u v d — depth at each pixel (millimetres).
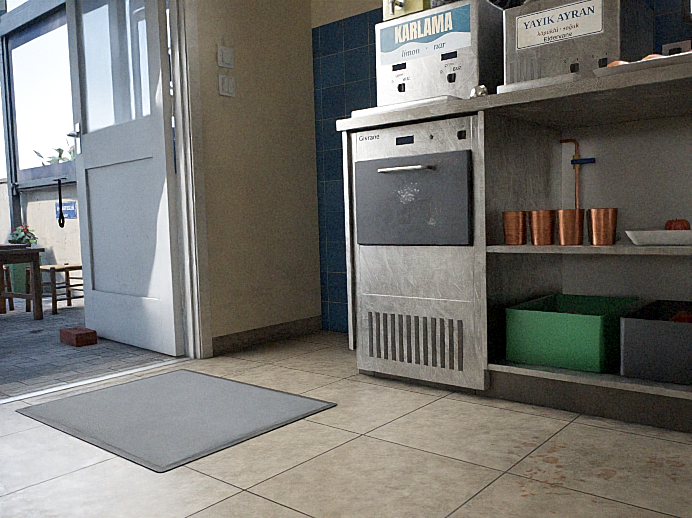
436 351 1952
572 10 1763
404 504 1200
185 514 1186
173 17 2452
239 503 1226
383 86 2185
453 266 1889
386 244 2026
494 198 1835
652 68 1451
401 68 2129
